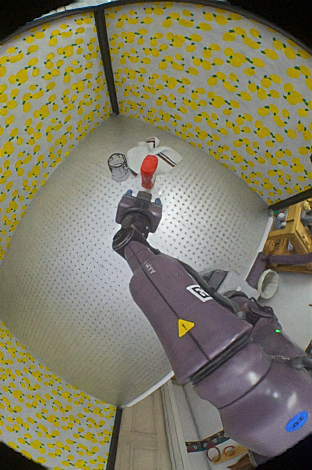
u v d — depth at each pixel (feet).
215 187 1.945
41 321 1.644
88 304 1.720
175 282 0.335
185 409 2.253
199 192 1.925
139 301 0.368
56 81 0.696
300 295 2.353
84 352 1.627
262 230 1.911
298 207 2.029
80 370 1.573
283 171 1.225
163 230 1.852
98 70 0.940
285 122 0.672
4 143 0.789
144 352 1.671
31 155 1.299
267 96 0.565
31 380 0.997
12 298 1.646
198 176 1.952
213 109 1.168
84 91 1.153
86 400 1.313
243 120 1.054
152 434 1.190
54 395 1.026
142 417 1.779
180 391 3.185
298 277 2.754
